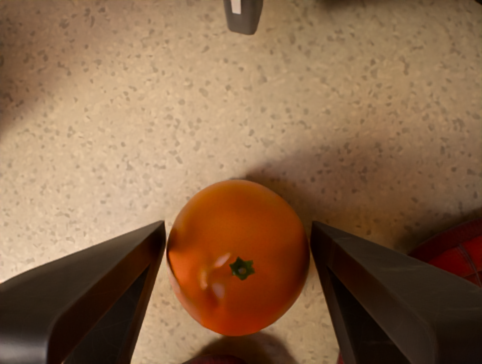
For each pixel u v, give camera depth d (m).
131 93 0.168
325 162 0.163
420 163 0.159
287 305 0.132
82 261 0.104
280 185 0.166
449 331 0.069
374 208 0.163
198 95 0.165
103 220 0.175
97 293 0.093
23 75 0.172
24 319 0.076
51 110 0.172
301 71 0.160
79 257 0.106
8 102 0.174
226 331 0.132
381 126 0.159
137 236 0.125
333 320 0.124
